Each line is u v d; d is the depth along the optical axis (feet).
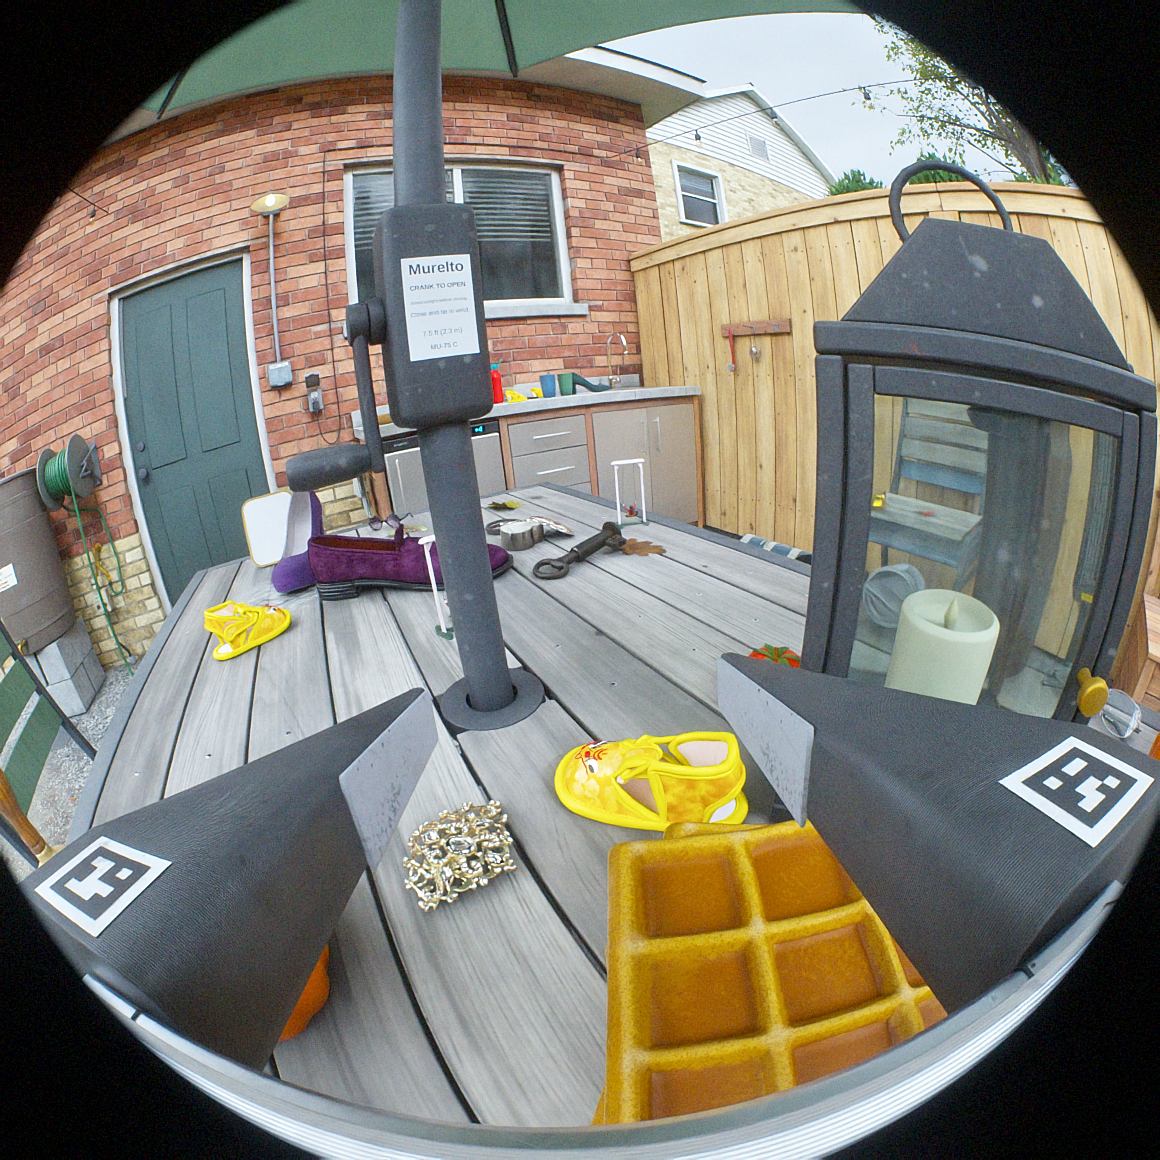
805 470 7.475
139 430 6.085
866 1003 0.249
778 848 0.460
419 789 1.038
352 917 0.697
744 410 8.275
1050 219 2.331
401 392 0.947
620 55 6.252
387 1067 0.413
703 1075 0.234
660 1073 0.242
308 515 2.681
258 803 0.189
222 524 7.423
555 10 2.141
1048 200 2.169
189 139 4.156
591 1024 0.511
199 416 6.659
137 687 1.458
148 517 6.603
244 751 1.153
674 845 0.474
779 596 1.766
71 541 5.542
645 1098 0.213
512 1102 0.377
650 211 9.286
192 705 1.360
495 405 7.260
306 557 2.336
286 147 5.367
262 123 4.839
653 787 0.835
